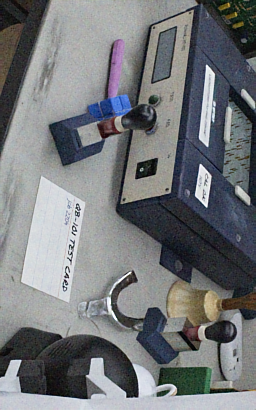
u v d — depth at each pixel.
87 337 0.526
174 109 0.780
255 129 0.948
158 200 0.725
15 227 0.624
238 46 1.167
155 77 0.837
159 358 0.771
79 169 0.723
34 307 0.626
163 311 0.814
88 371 0.245
